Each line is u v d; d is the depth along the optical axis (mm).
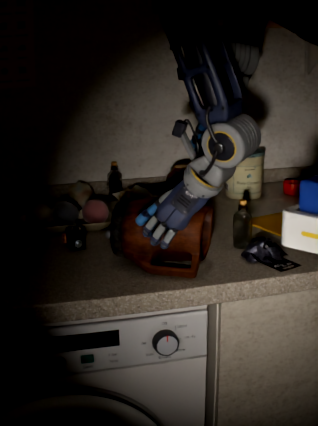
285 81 1826
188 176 990
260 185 1703
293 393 1294
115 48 1679
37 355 1140
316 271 1194
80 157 1735
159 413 1245
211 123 931
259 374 1256
